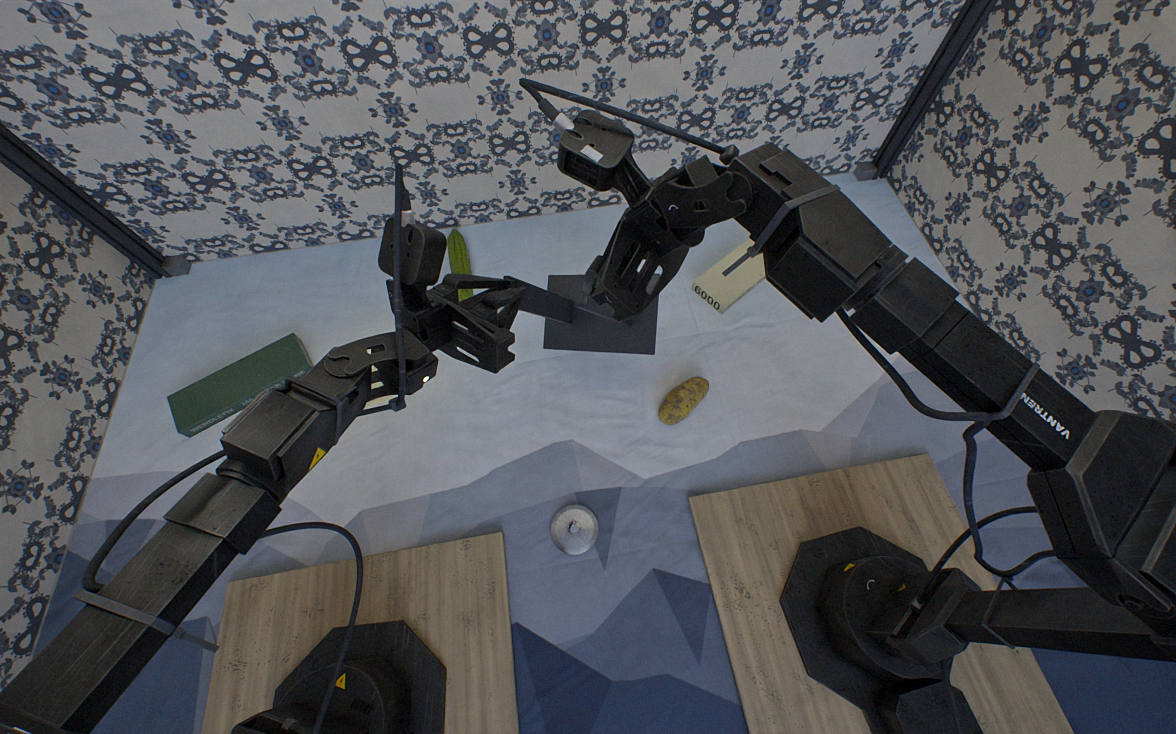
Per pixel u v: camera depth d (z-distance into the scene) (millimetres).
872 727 552
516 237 936
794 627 600
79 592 259
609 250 480
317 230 897
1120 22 573
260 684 586
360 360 382
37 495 645
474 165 834
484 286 516
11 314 649
